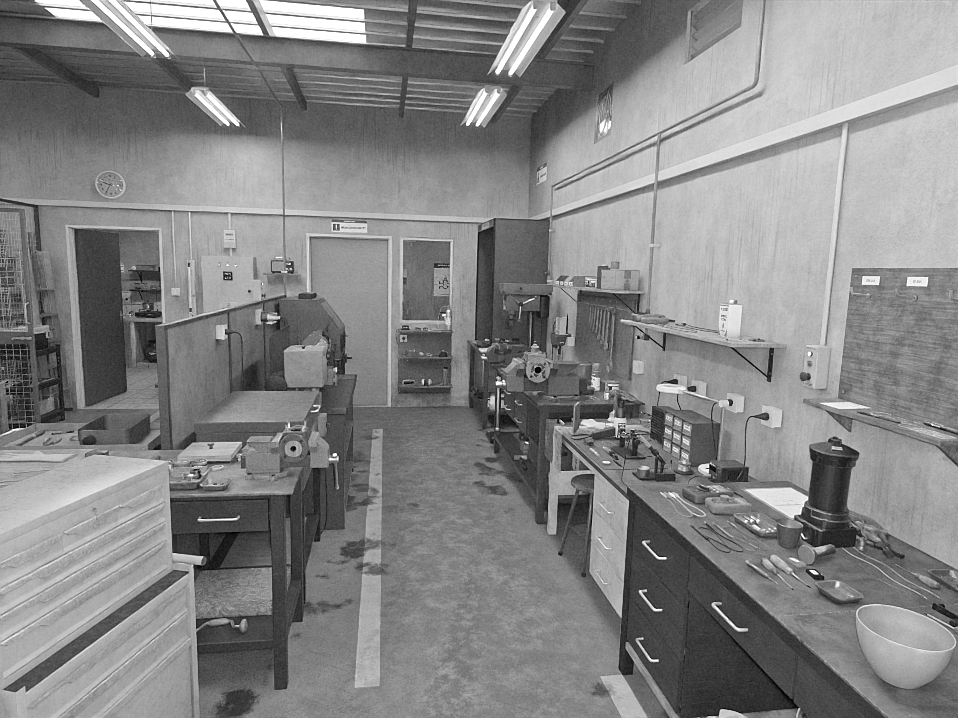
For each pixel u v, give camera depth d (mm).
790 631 1545
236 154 7048
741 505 2292
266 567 3149
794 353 2678
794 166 2683
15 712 1367
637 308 4329
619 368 4559
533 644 2856
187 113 6910
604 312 4827
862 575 1847
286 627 2486
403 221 7441
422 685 2553
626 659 2640
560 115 6266
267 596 2660
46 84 6658
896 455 2143
